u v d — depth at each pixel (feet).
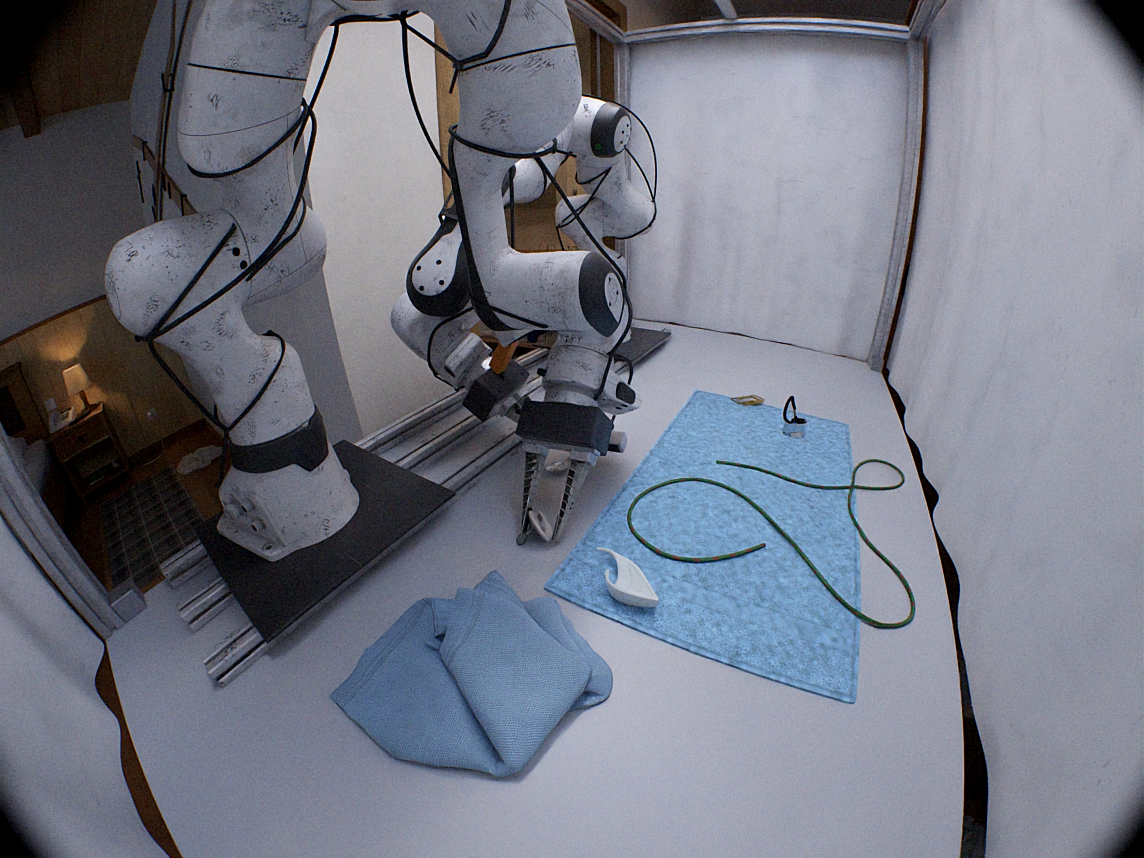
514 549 1.596
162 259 0.734
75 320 4.921
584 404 1.627
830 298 3.531
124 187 4.958
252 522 1.335
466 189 1.180
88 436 5.155
